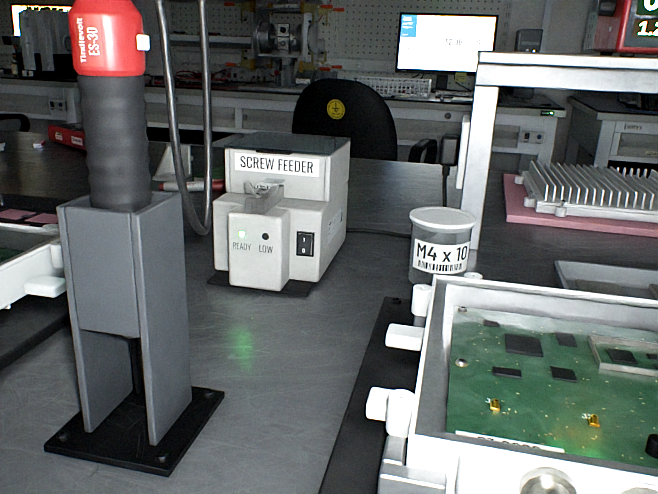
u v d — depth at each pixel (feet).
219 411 1.397
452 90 10.638
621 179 3.321
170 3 12.146
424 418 1.095
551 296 1.653
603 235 2.820
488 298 1.699
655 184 3.131
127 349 1.384
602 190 2.968
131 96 1.067
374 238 2.660
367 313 1.927
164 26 1.227
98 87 1.035
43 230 2.035
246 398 1.451
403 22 10.540
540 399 1.265
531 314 1.684
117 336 1.335
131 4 1.039
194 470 1.206
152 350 1.176
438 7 10.975
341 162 2.289
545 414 1.214
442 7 10.959
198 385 1.498
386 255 2.454
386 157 7.304
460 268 2.100
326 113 7.316
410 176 3.913
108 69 1.022
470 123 2.395
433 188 3.612
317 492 1.159
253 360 1.623
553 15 10.745
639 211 2.918
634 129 8.480
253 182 2.188
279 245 1.972
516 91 9.929
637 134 8.509
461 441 1.035
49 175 3.594
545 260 2.462
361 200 3.283
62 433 1.259
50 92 10.519
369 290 2.104
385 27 11.310
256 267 2.018
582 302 1.638
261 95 9.568
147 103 10.162
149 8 12.486
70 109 10.535
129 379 1.409
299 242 2.060
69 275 1.148
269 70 11.410
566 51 10.886
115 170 1.088
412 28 10.531
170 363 1.263
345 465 1.178
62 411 1.377
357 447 1.232
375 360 1.570
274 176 2.160
